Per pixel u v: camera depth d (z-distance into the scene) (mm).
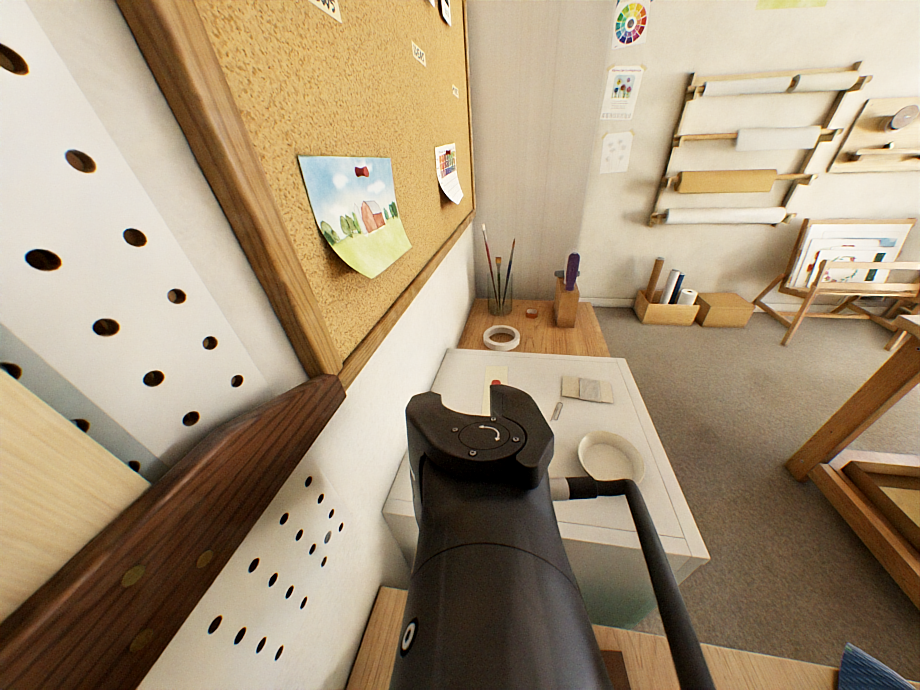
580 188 814
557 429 475
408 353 447
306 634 251
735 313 2343
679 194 2192
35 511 84
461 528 105
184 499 112
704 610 992
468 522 107
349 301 265
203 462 119
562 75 686
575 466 421
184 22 126
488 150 793
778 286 2468
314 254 218
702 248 2383
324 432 261
